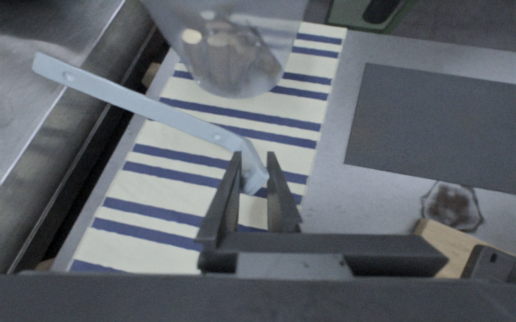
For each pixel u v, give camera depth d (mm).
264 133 278
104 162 442
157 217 250
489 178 254
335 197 254
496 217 244
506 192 249
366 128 275
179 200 255
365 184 258
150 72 1009
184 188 259
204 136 163
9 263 226
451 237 225
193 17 215
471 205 248
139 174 265
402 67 305
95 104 266
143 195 257
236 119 285
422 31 1370
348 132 278
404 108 282
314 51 315
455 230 227
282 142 274
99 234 245
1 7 340
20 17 333
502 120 275
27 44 317
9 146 270
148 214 251
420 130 273
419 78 295
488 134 270
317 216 248
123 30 271
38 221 243
